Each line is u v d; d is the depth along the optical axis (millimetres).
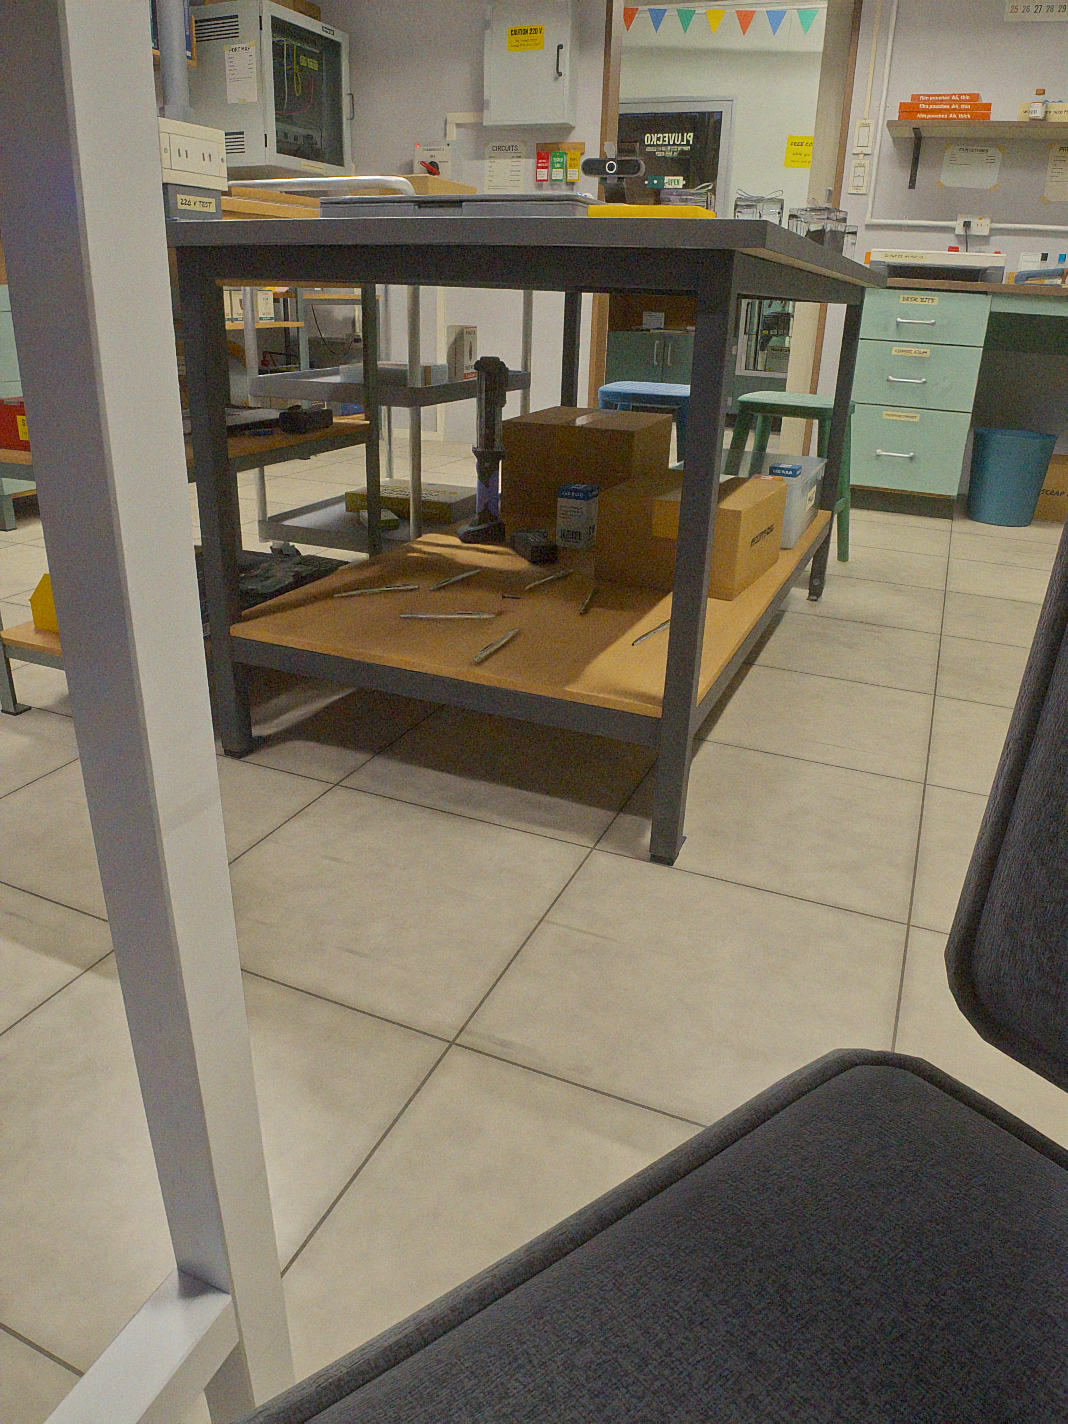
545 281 1045
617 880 1208
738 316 5318
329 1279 699
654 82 6866
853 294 1987
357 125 4289
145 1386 417
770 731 1639
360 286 1702
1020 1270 216
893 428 3267
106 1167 781
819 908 1163
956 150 3437
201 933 393
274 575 1794
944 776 1501
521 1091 880
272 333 4670
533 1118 851
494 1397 197
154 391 317
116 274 293
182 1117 421
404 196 1111
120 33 275
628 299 5964
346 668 1340
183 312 1236
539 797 1400
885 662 1975
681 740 1170
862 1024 974
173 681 352
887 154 3531
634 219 935
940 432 3212
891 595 2437
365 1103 860
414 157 4156
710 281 974
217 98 3764
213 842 390
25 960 1021
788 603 2338
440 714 1662
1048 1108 871
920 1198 240
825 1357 198
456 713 1668
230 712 1451
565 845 1281
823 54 3604
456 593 1581
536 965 1049
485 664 1286
